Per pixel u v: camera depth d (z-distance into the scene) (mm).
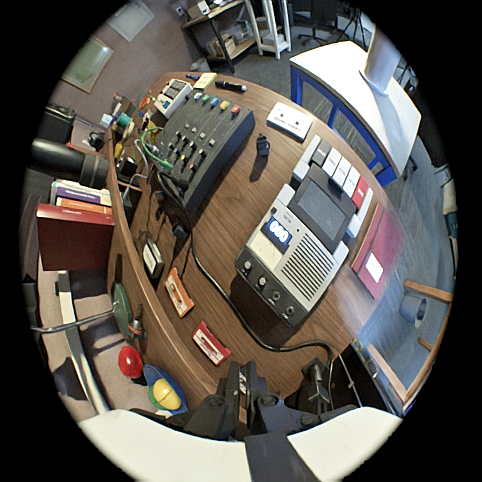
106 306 242
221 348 279
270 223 211
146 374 167
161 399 117
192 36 716
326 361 206
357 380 137
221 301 292
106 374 126
